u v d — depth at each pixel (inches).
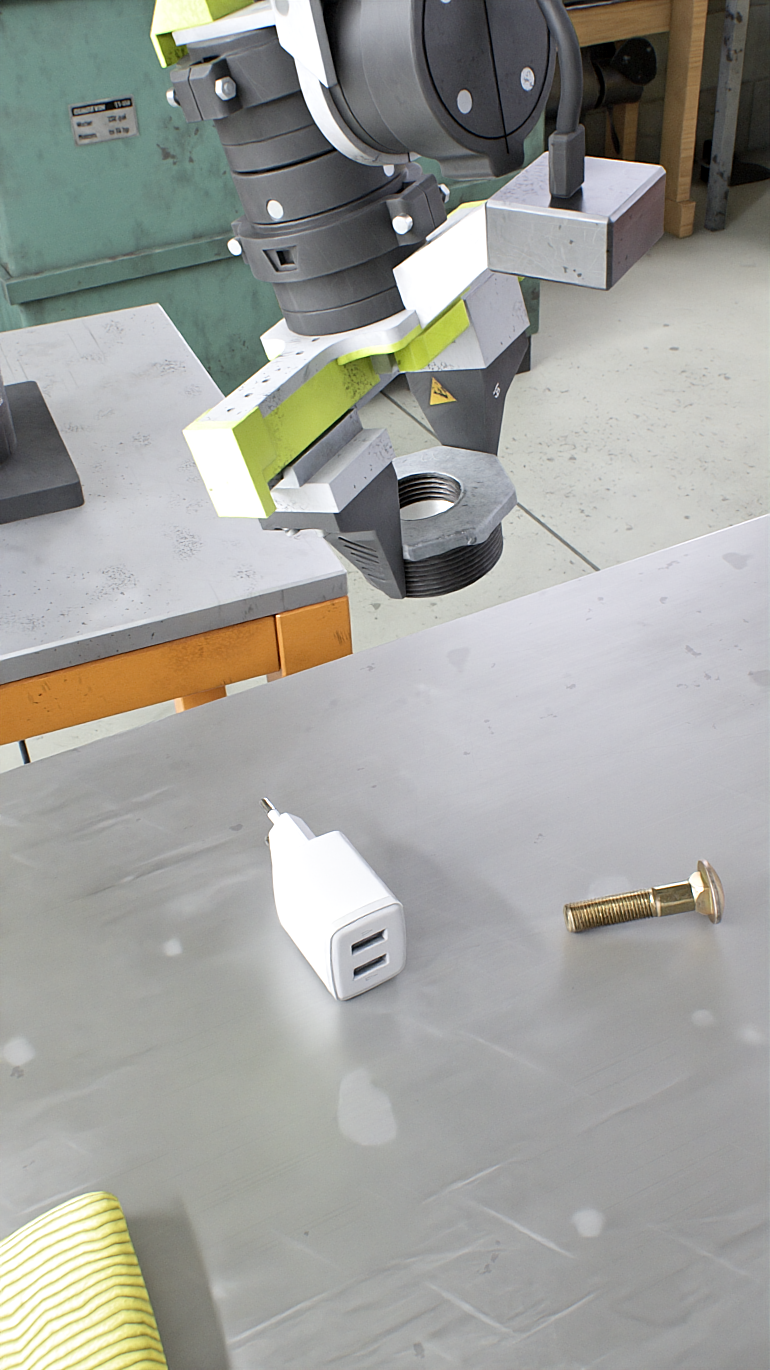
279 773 21.94
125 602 26.19
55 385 34.10
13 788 21.94
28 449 30.15
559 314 124.34
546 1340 14.49
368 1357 14.43
